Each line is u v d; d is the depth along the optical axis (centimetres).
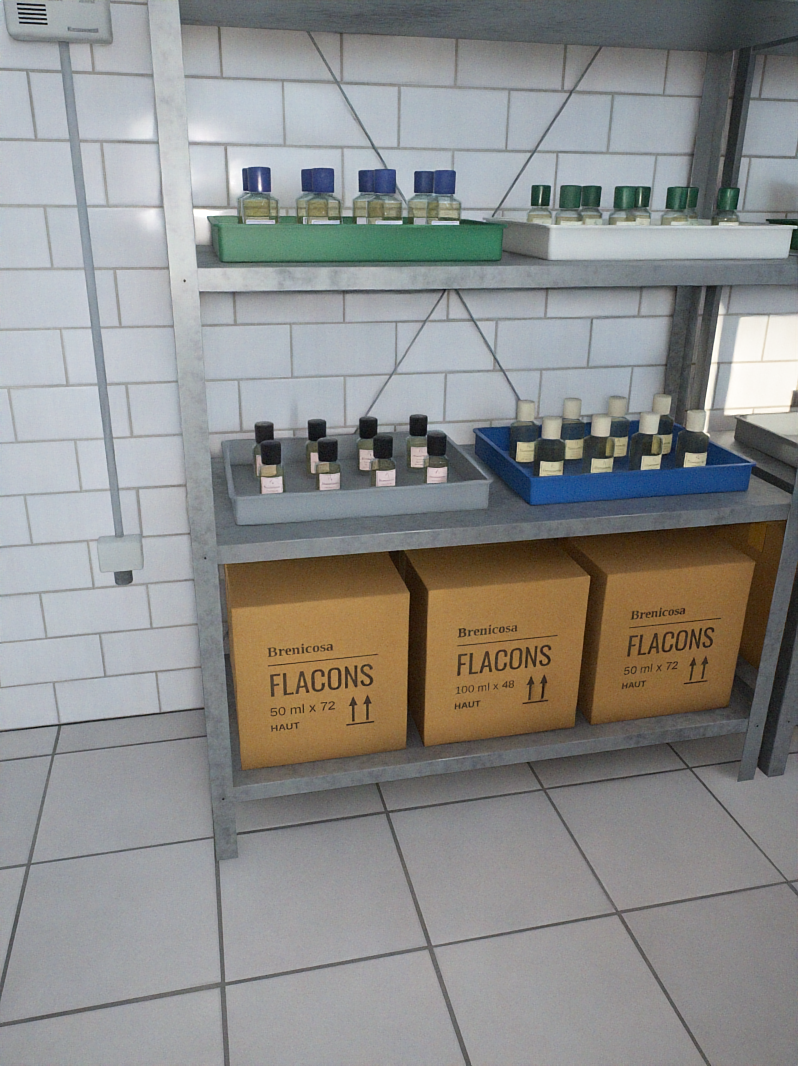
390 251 120.0
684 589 149.0
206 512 120.3
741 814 154.8
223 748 134.8
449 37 144.1
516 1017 116.4
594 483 140.7
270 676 136.6
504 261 124.2
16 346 149.7
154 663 177.4
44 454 157.3
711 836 149.4
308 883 138.2
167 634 175.7
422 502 135.0
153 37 98.5
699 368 177.0
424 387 169.1
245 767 142.0
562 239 124.8
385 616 137.6
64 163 141.3
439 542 130.7
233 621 131.8
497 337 168.8
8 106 136.7
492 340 168.8
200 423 115.6
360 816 153.2
